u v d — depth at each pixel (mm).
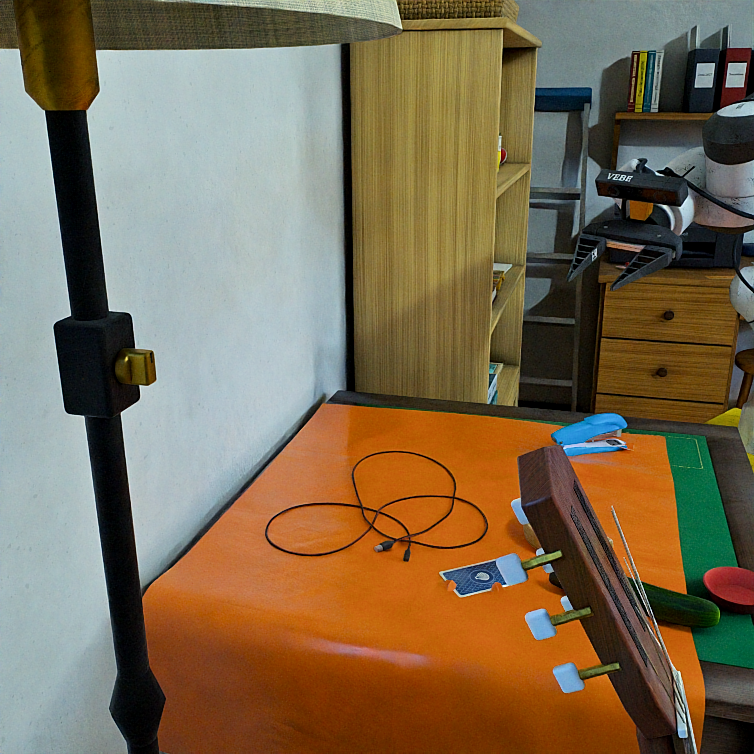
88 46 444
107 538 538
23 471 815
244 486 1349
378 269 1745
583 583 455
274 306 1410
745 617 966
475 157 1618
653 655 503
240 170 1236
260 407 1387
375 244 1729
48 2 425
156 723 590
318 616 963
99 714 984
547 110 3092
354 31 532
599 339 2769
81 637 935
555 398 3438
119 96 920
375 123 1650
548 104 3025
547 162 3151
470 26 1539
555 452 486
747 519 1187
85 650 945
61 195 467
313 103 1512
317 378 1662
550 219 3215
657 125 3007
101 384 491
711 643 921
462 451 1413
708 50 2663
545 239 3244
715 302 2613
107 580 552
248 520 1187
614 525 1170
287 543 1128
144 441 1033
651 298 2662
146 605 999
